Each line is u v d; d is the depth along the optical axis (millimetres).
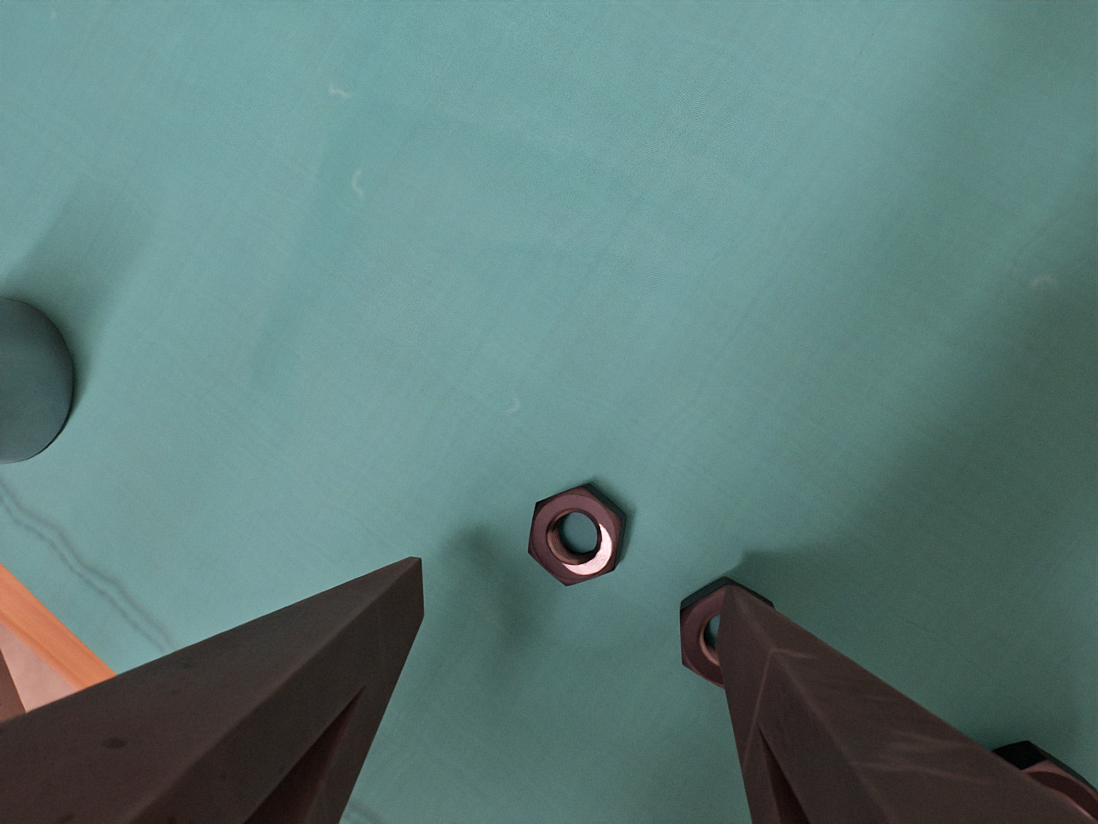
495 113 118
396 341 121
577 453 114
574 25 115
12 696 250
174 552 130
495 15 118
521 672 116
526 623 116
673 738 110
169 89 131
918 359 104
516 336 117
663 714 111
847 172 106
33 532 136
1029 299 101
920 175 104
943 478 103
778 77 108
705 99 111
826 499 106
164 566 130
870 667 104
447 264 119
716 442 110
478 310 118
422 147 121
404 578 90
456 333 119
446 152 120
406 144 121
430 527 119
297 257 125
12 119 138
